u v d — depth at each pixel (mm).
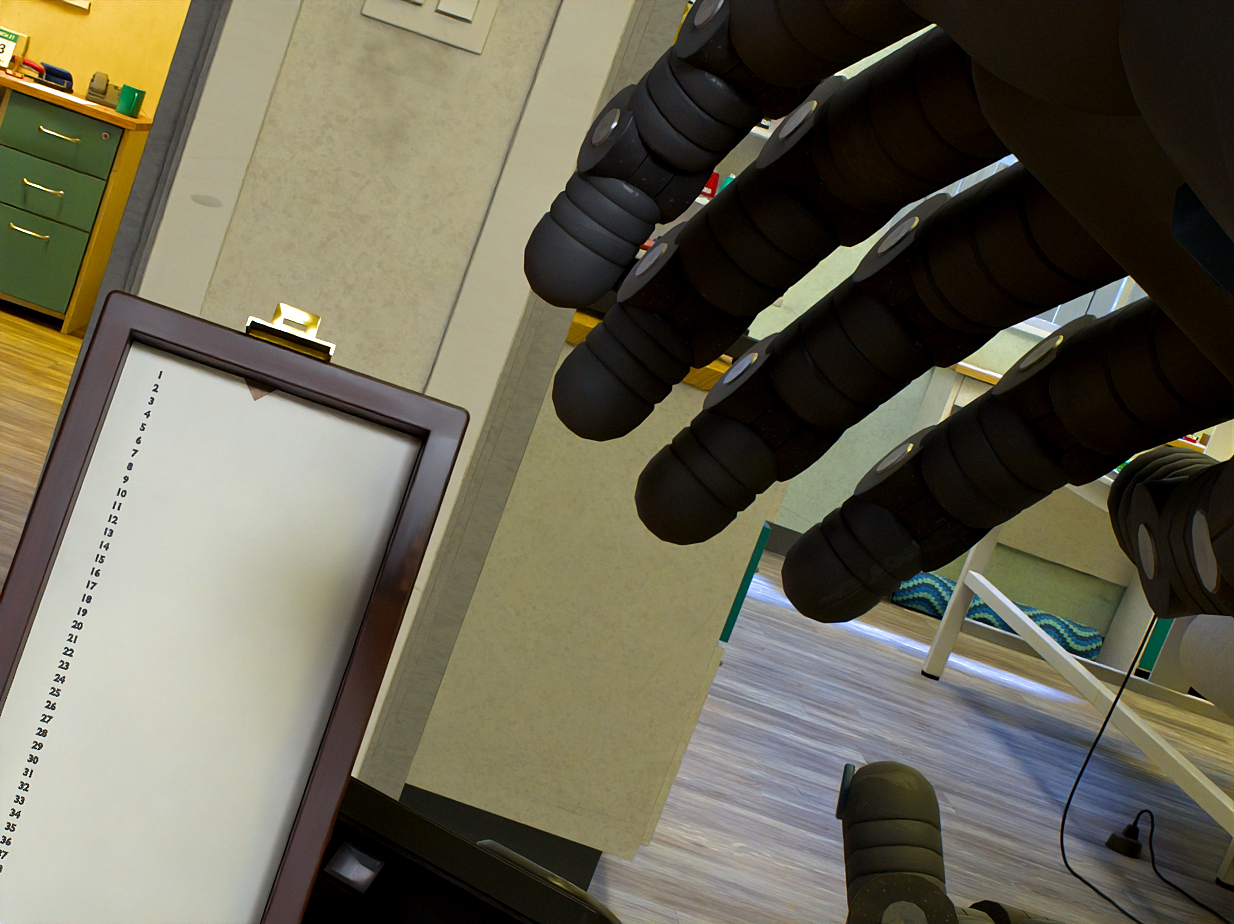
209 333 652
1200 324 329
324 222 2144
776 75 372
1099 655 8313
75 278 7704
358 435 664
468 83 2110
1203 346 334
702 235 419
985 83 327
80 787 651
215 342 652
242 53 2109
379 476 663
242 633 657
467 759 3634
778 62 368
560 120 2099
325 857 702
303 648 658
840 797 531
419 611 2207
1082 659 6801
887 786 526
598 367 431
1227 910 5153
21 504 5071
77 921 647
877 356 424
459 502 2184
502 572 3573
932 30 374
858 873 520
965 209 398
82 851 649
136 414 662
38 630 654
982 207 392
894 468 437
